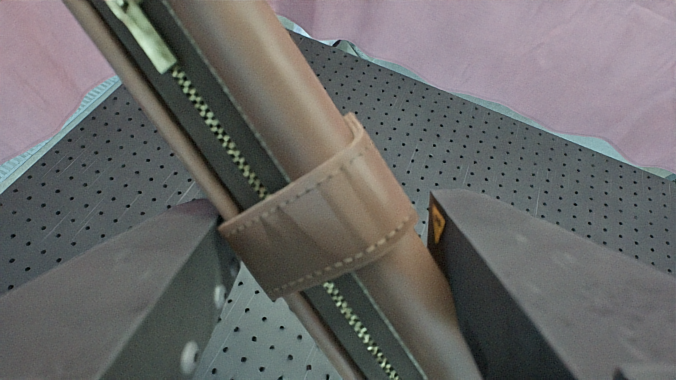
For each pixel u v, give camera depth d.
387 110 0.652
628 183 0.626
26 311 0.059
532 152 0.638
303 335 0.447
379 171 0.079
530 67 0.609
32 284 0.067
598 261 0.067
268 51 0.073
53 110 0.538
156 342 0.060
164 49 0.082
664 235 0.580
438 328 0.084
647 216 0.595
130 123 0.579
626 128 0.633
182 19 0.075
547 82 0.611
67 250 0.469
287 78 0.074
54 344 0.052
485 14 0.550
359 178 0.076
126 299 0.061
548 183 0.608
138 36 0.082
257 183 0.090
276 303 0.463
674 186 0.634
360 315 0.097
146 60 0.085
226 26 0.071
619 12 0.490
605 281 0.061
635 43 0.503
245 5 0.072
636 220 0.589
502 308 0.062
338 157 0.074
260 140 0.089
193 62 0.085
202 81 0.086
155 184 0.529
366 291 0.096
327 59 0.705
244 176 0.090
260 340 0.439
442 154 0.615
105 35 0.083
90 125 0.569
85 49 0.556
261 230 0.084
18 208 0.490
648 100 0.580
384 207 0.077
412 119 0.648
